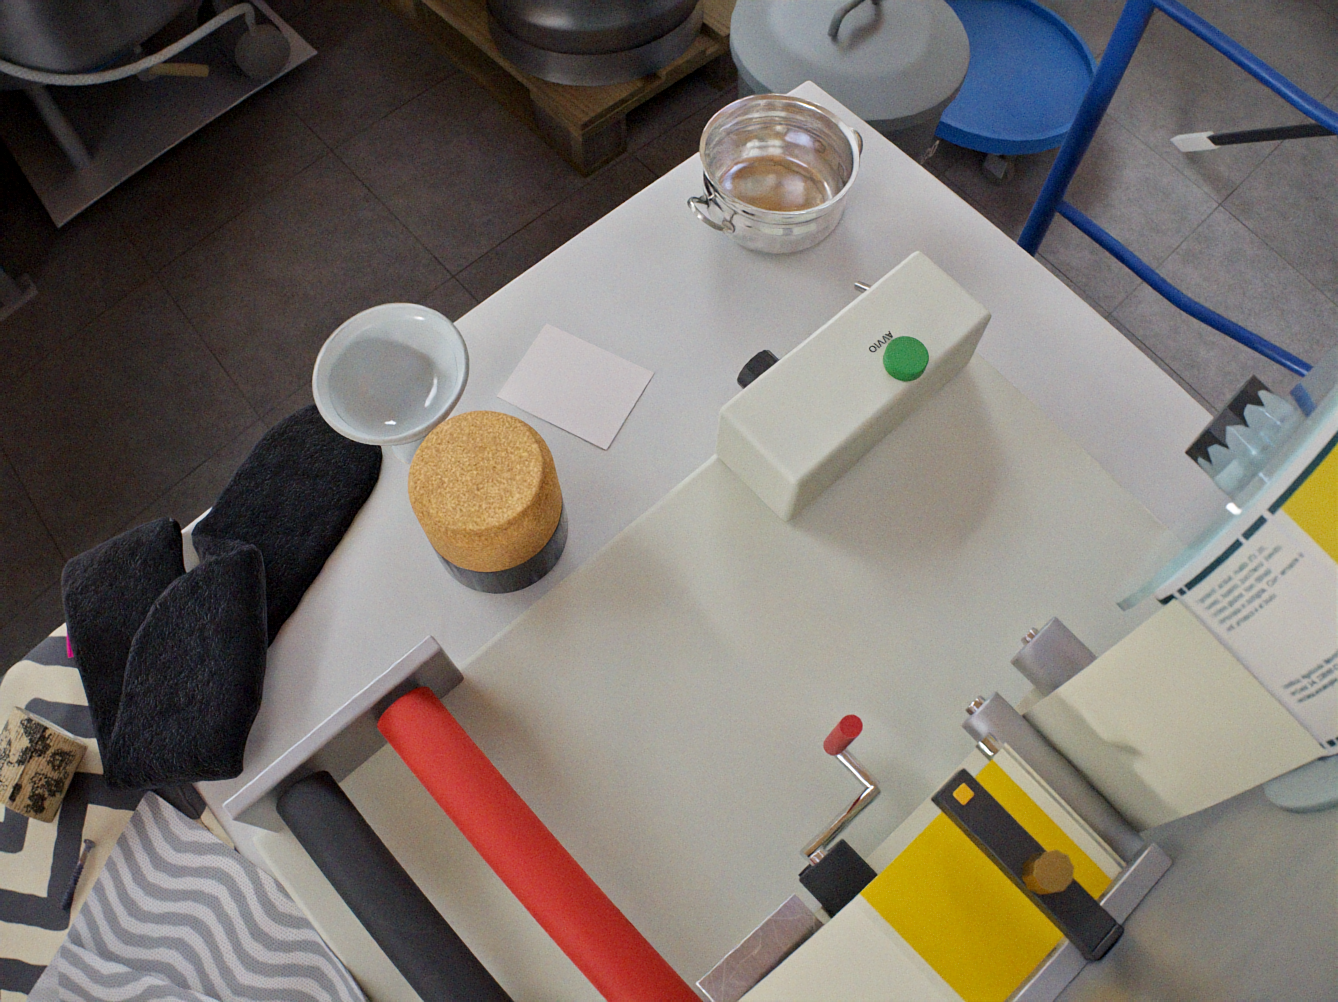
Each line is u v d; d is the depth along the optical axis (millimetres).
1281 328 1750
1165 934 320
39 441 1626
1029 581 573
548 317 673
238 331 1714
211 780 538
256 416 1648
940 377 595
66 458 1614
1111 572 575
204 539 589
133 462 1613
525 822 464
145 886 522
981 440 608
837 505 590
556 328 669
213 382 1674
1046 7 1896
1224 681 332
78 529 1563
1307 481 282
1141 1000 290
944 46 1353
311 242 1789
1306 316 1763
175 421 1644
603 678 549
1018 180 1866
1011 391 621
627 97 1751
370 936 492
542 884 449
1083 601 568
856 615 564
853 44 1334
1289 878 273
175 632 560
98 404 1656
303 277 1758
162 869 527
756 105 676
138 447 1624
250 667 552
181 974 504
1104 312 1751
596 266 690
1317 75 2032
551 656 553
